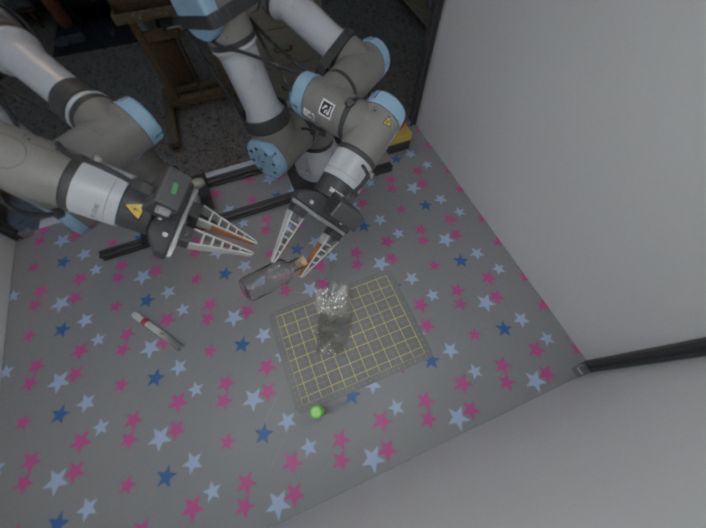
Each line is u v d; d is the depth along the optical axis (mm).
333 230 440
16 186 278
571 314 597
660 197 393
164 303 657
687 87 335
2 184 276
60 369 597
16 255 711
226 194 790
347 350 609
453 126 741
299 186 767
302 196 402
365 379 584
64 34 2752
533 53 487
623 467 230
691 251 382
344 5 2979
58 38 2722
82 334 628
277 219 754
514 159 598
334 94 411
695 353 400
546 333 626
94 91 379
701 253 374
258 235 734
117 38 2727
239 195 788
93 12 2927
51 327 635
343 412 562
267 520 492
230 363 601
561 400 479
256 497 506
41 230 742
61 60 2588
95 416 560
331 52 441
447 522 264
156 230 333
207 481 516
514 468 311
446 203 775
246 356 607
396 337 620
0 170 267
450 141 773
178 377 590
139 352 611
